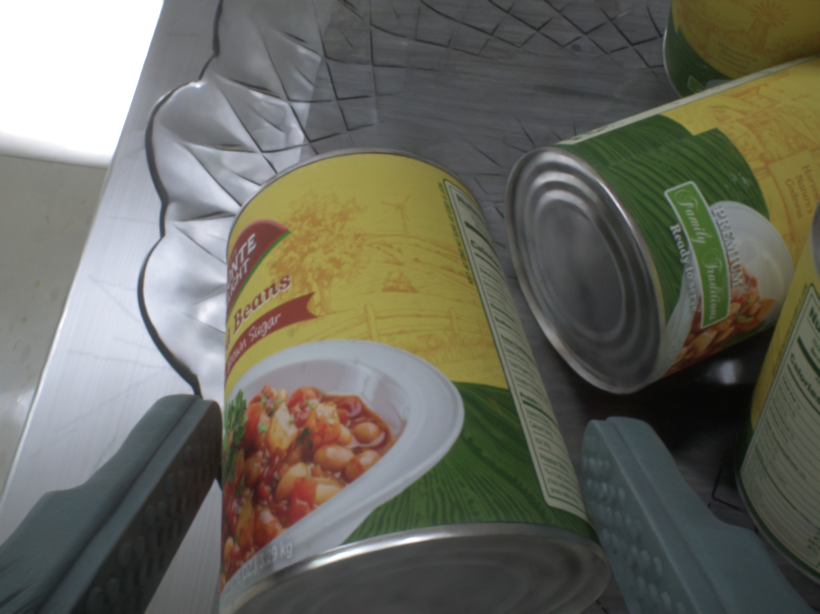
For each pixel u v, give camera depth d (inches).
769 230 6.83
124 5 55.12
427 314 5.37
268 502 4.65
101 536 3.40
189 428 4.52
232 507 5.01
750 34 8.37
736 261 6.75
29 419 8.23
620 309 7.38
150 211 9.49
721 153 6.93
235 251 6.83
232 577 4.67
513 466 4.64
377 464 4.46
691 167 6.82
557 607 5.93
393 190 6.38
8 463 40.43
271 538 4.47
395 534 4.13
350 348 5.12
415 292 5.51
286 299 5.69
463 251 6.17
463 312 5.54
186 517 4.46
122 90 51.81
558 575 5.23
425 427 4.64
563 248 8.07
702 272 6.64
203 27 10.88
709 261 6.65
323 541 4.24
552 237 8.22
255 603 4.65
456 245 6.17
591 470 4.86
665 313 6.61
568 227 7.78
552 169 7.64
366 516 4.25
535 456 4.85
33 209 47.15
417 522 4.19
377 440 4.58
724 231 6.68
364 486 4.38
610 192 6.61
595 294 7.76
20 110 50.23
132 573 3.52
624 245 6.83
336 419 4.75
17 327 43.75
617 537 4.28
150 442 4.29
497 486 4.46
